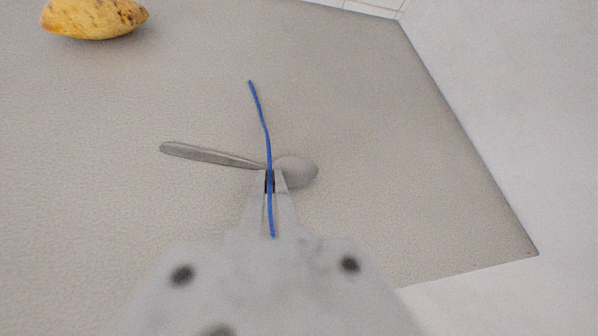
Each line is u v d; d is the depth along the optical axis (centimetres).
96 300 15.5
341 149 28.0
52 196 17.8
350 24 44.5
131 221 18.4
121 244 17.4
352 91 34.2
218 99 26.9
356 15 47.2
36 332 14.1
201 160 22.3
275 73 31.7
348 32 42.8
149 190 19.9
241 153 24.1
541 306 28.4
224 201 21.1
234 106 27.0
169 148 22.2
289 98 30.0
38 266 15.6
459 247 25.4
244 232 8.8
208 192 21.1
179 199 20.2
